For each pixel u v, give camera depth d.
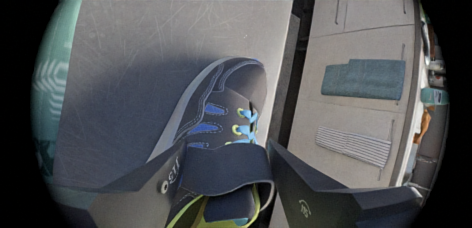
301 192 0.079
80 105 0.140
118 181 0.070
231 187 0.100
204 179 0.104
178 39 0.178
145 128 0.173
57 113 0.129
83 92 0.140
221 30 0.203
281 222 1.382
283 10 0.251
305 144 1.321
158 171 0.081
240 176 0.105
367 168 0.962
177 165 0.103
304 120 1.357
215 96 0.152
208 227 0.147
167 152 0.100
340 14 1.212
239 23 0.214
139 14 0.155
